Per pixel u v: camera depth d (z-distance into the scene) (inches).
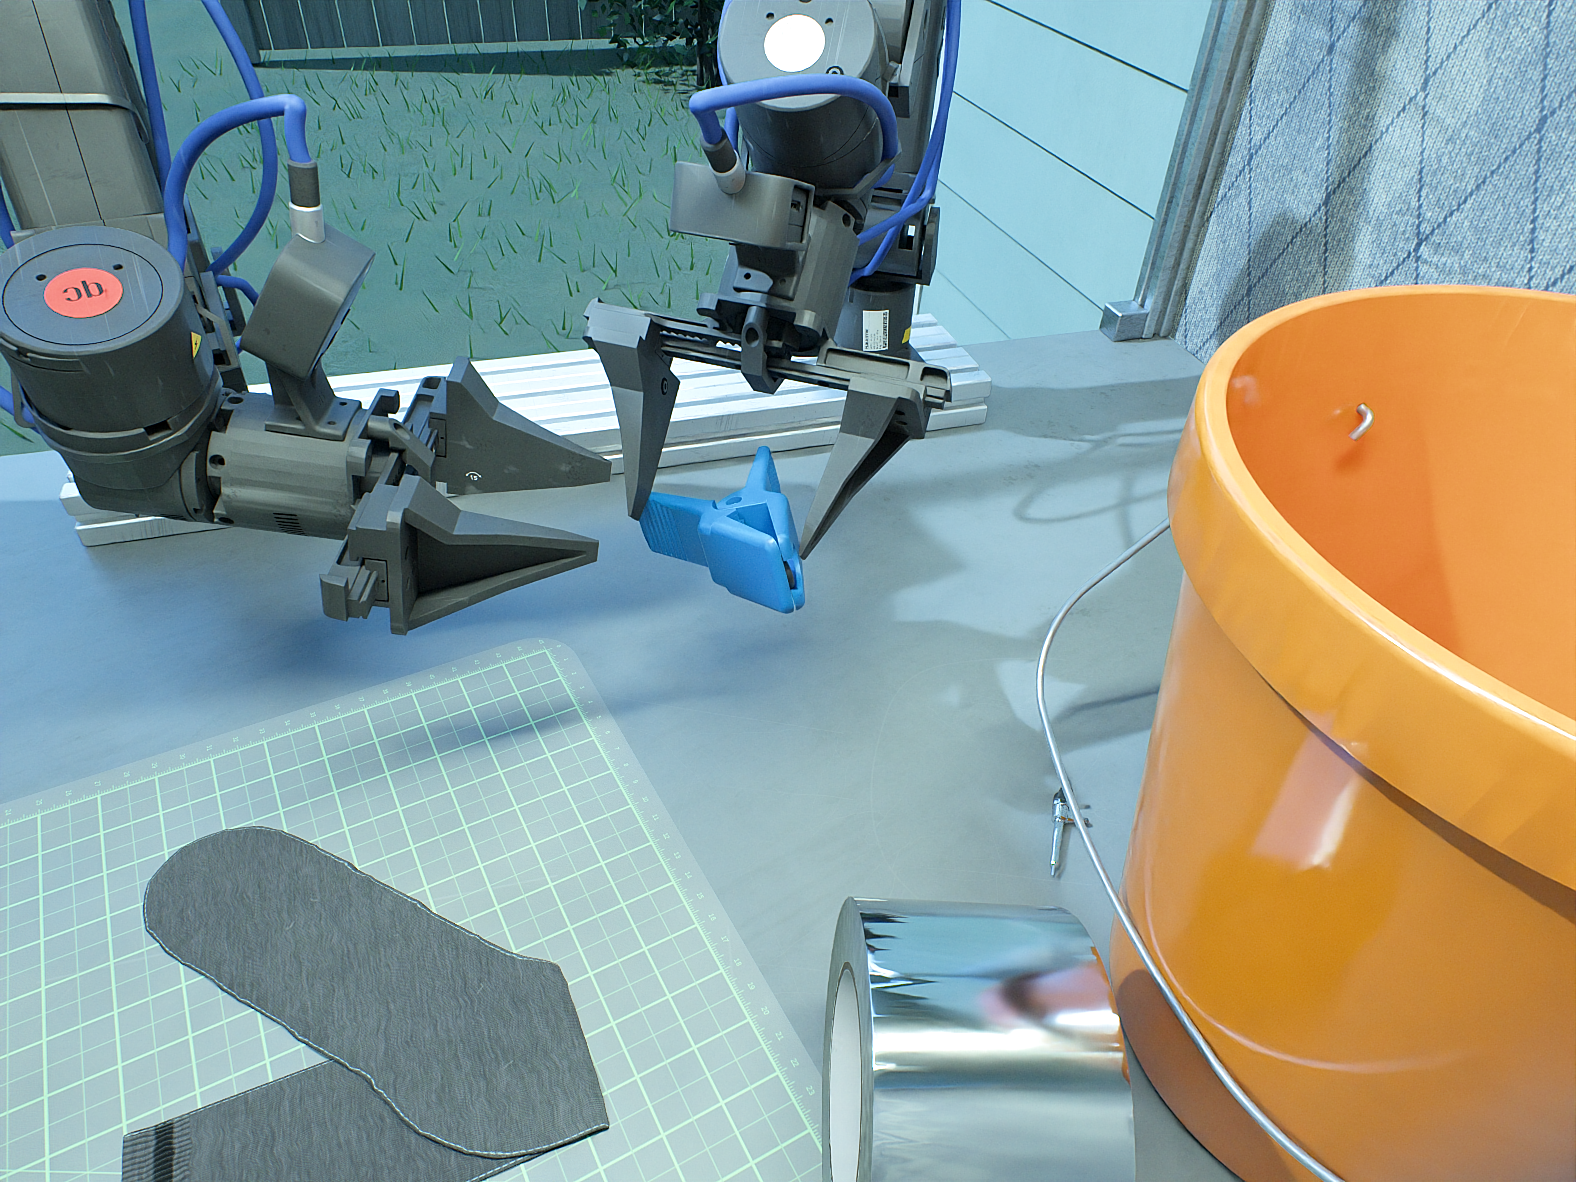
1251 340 13.06
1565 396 15.05
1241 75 32.10
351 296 15.59
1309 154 30.38
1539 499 15.84
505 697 22.56
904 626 25.04
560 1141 15.47
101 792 20.20
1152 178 39.45
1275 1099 13.71
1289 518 16.14
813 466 30.26
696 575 26.21
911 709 22.93
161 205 17.44
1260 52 31.50
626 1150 15.55
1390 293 14.38
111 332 13.88
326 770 20.84
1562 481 15.59
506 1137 15.45
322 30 176.99
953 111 53.16
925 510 28.78
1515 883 9.25
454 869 19.18
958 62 51.67
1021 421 32.71
